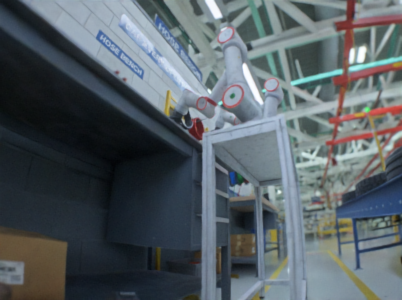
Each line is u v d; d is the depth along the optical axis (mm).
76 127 881
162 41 2343
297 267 555
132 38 1837
